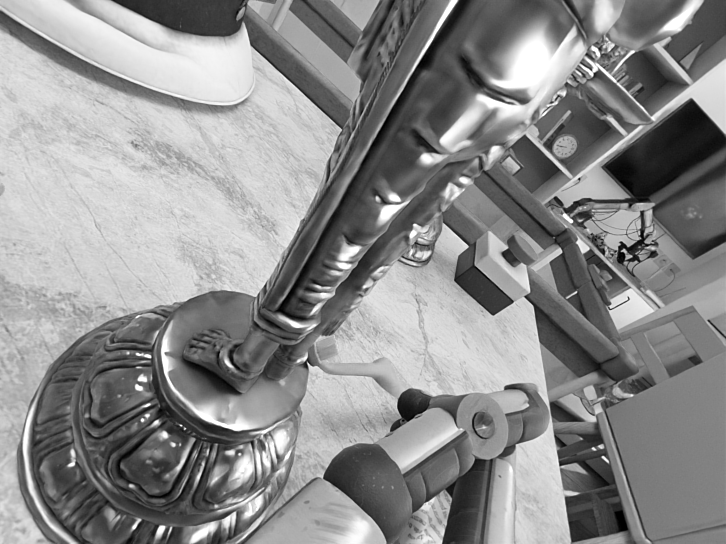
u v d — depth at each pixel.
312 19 1.153
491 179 1.230
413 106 0.067
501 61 0.062
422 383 0.300
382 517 0.068
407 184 0.078
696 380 0.815
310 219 0.083
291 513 0.066
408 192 0.079
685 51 2.040
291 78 0.651
